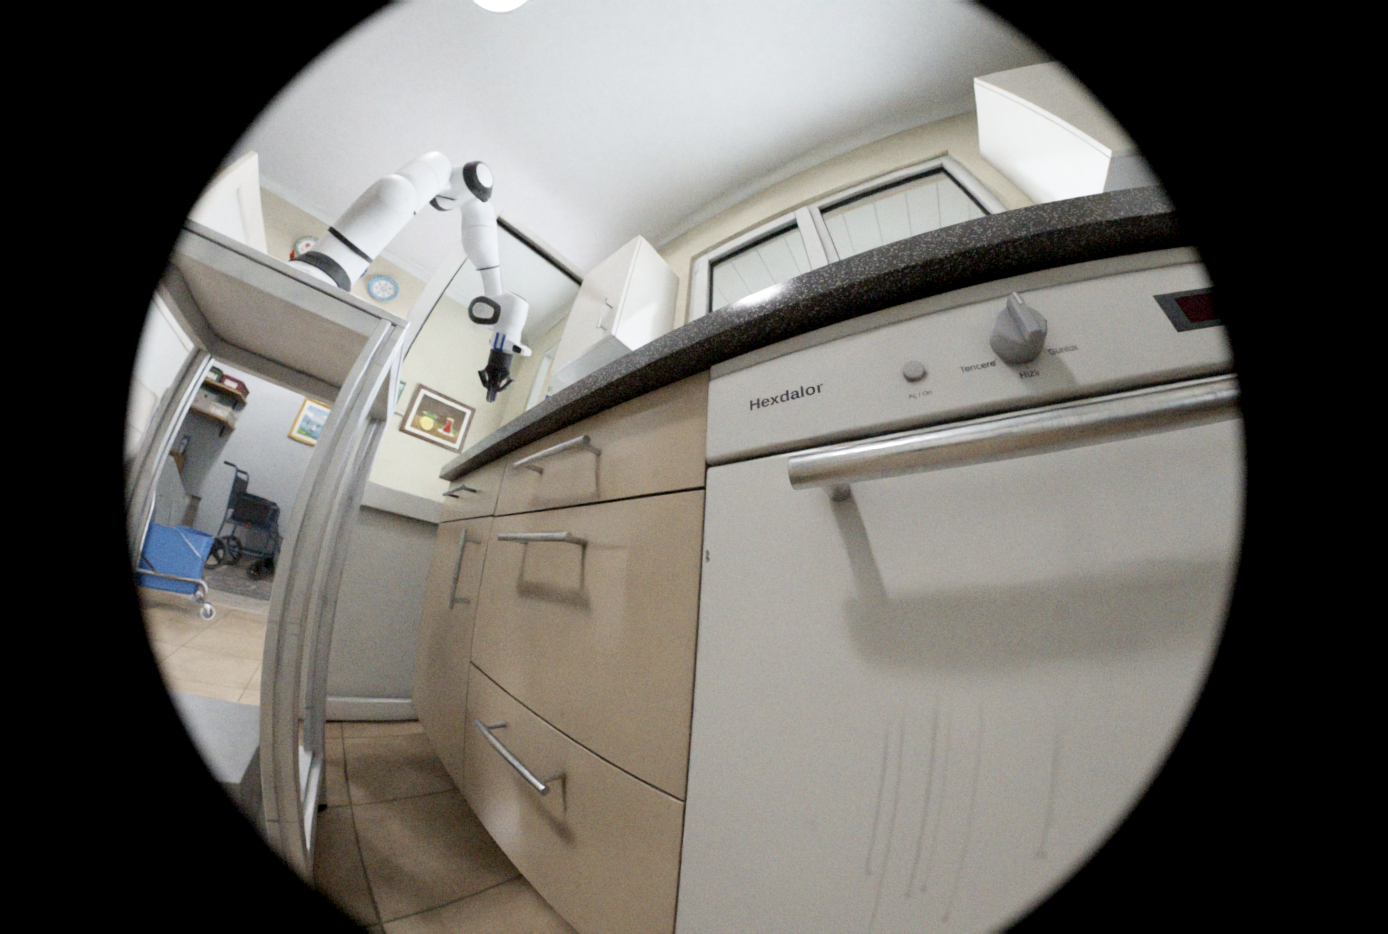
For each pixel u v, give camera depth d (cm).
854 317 26.2
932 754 12.5
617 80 95.3
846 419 22.4
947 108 81.3
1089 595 10.3
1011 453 11.6
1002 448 11.7
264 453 190.6
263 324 28.7
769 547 23.4
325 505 26.3
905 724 14.1
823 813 14.2
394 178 37.1
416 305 95.5
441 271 103.4
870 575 18.5
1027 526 13.6
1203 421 5.3
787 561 22.2
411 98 82.4
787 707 18.4
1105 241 11.4
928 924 7.1
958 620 14.5
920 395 19.5
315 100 59.7
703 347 32.5
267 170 79.3
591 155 132.5
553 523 44.2
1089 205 10.9
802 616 20.2
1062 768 7.8
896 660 15.8
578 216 169.5
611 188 152.4
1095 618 9.7
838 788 14.5
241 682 45.5
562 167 137.8
